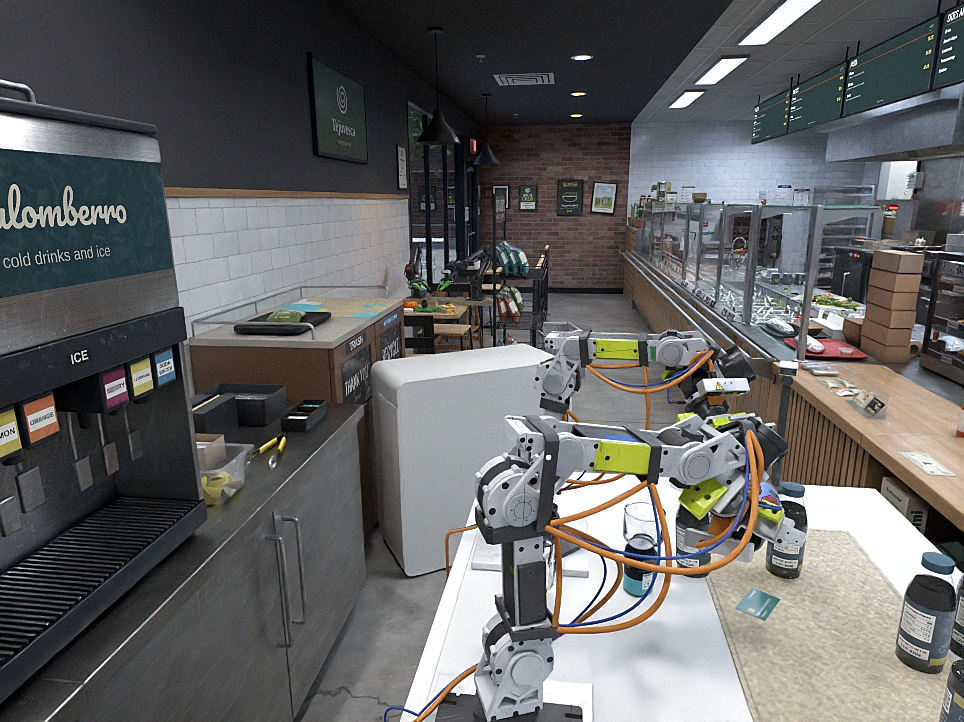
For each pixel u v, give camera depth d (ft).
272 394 6.656
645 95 23.913
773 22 13.782
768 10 13.220
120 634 3.426
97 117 3.372
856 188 31.751
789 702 3.093
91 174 3.317
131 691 3.558
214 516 4.706
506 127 33.355
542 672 2.641
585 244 34.288
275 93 10.128
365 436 8.953
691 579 4.123
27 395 2.957
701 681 3.251
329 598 6.613
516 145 33.509
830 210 8.703
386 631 7.618
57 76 5.817
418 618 7.850
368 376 9.077
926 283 22.117
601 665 3.368
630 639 3.566
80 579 3.539
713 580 4.087
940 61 12.190
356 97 13.723
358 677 6.885
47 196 3.040
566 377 4.074
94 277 3.357
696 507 2.666
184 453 4.373
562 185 33.648
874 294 9.459
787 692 3.156
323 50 12.044
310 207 11.626
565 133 33.022
